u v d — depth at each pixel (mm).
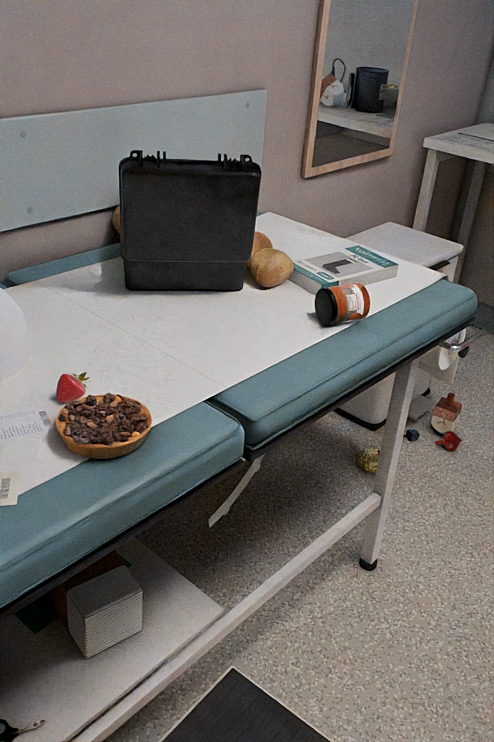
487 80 2603
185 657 1226
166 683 1199
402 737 1381
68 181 1431
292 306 1329
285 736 1116
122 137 1489
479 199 2764
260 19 1670
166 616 1278
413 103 2301
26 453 902
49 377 1056
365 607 1638
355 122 2075
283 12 1717
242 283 1361
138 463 901
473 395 2469
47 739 1075
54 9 1291
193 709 1142
